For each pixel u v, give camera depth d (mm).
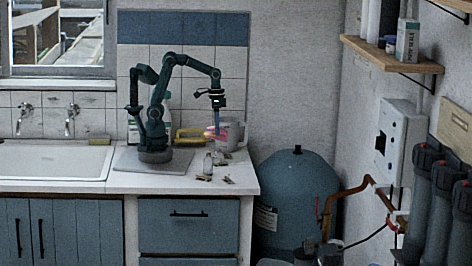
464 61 1865
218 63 3228
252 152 3375
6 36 3224
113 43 3279
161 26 3156
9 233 2755
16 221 2696
